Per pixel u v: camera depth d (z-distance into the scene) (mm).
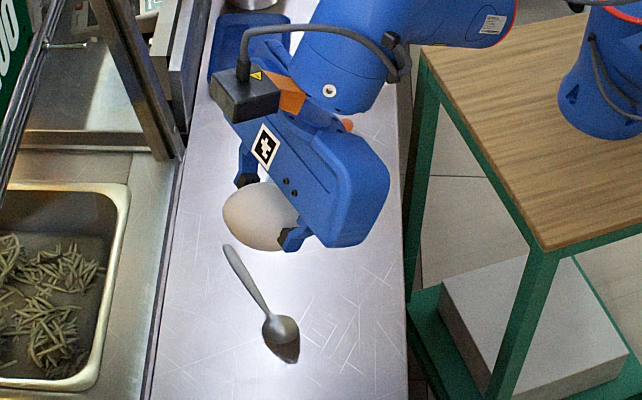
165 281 1198
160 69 1347
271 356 1130
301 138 806
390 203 1288
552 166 1359
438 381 1920
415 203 1774
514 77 1481
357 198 772
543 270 1310
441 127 2580
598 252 2312
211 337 1145
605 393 1886
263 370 1117
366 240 1246
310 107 838
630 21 1250
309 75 775
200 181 1307
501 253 2306
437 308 2013
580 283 1942
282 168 834
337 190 779
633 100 1352
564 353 1832
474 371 1887
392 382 1110
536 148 1382
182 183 1304
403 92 2666
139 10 1487
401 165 2487
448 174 2470
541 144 1387
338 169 769
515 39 1541
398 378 1114
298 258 1225
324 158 779
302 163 815
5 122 569
